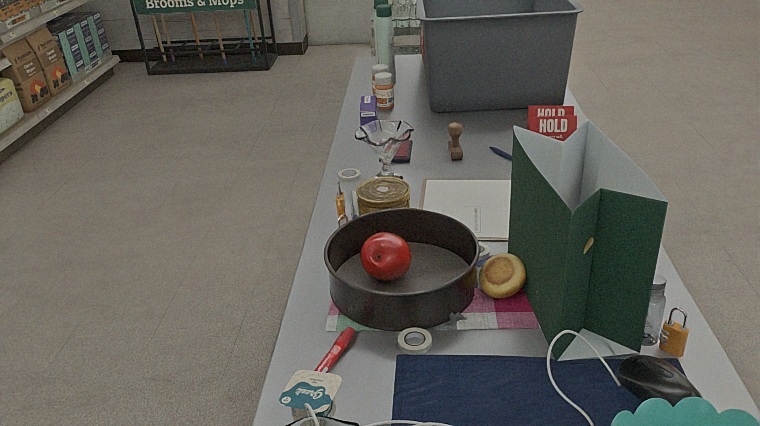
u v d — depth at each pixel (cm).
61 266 271.2
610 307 86.0
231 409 196.9
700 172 310.5
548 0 177.9
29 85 390.2
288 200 309.8
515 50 154.6
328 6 524.1
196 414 196.0
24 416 199.3
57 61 420.1
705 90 402.5
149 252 276.7
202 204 311.3
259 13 467.9
